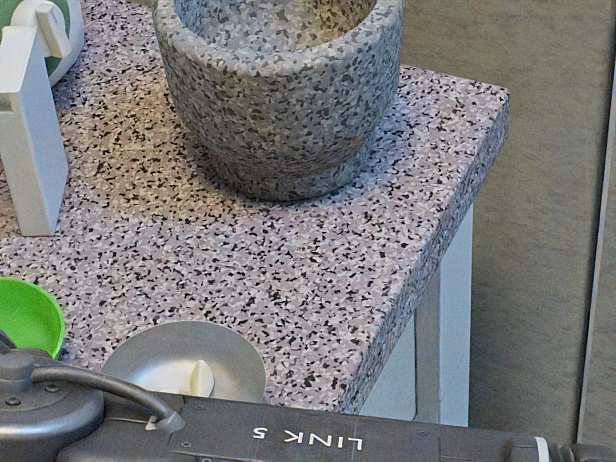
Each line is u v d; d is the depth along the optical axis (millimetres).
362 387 836
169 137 960
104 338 841
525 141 1087
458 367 1129
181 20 883
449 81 984
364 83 846
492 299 1212
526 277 1179
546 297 1185
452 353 1100
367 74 843
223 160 910
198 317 848
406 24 1061
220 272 872
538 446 540
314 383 809
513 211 1138
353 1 913
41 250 893
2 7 921
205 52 827
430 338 1038
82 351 835
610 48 1007
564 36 1010
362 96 852
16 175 868
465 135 946
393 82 879
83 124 974
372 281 861
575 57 1018
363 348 826
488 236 1167
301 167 882
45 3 926
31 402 534
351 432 553
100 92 996
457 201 923
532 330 1217
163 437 537
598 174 1084
